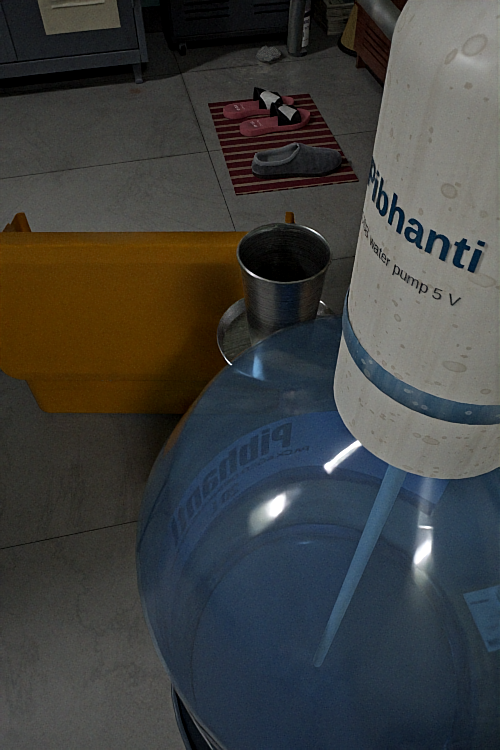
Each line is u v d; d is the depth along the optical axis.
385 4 0.192
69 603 0.907
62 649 0.863
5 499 1.026
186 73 2.155
